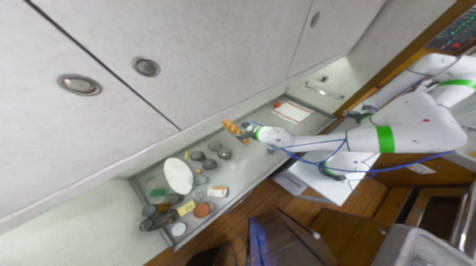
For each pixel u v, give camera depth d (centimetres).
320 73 95.9
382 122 51.1
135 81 20.8
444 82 60.3
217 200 77.1
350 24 50.5
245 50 29.4
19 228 33.2
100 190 60.4
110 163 30.1
